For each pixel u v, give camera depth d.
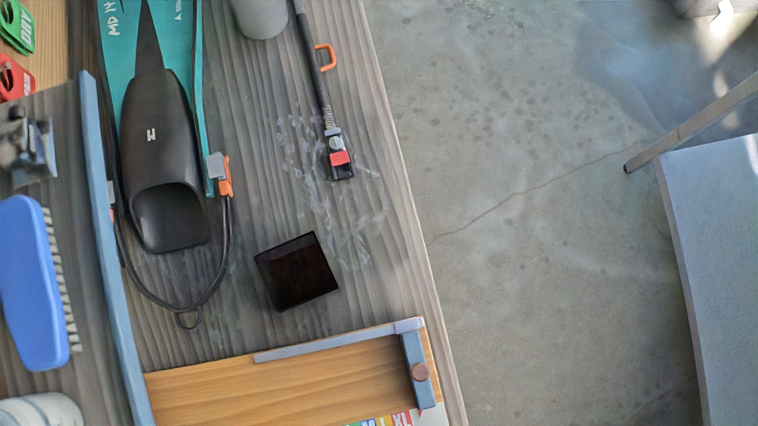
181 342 0.807
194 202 0.831
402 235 0.840
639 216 1.651
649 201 1.659
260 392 0.779
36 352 0.447
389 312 0.822
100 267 0.495
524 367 1.573
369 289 0.827
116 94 0.834
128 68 0.844
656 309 1.606
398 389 0.784
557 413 1.552
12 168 0.485
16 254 0.461
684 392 1.565
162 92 0.819
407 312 0.822
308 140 0.860
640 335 1.592
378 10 1.737
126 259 0.779
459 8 1.745
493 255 1.623
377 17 1.733
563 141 1.682
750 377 1.352
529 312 1.599
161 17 0.864
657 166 1.466
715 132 1.703
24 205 0.468
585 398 1.560
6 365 0.487
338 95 0.872
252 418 0.772
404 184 0.852
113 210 0.796
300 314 0.819
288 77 0.876
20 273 0.458
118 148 0.814
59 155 0.522
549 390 1.563
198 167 0.800
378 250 0.836
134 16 0.865
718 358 1.360
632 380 1.570
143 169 0.773
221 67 0.876
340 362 0.788
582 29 1.746
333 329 0.816
